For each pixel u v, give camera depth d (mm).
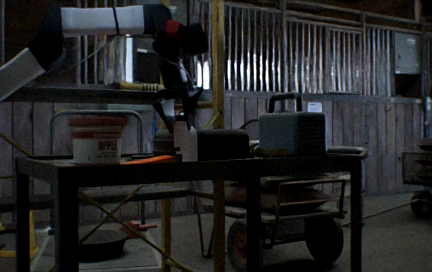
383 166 6725
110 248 2437
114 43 4810
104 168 1061
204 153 1266
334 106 6190
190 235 4182
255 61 5663
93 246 2392
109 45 7170
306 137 1361
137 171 1097
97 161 1116
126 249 2656
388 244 3783
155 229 4445
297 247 3723
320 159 1348
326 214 2996
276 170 1277
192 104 1234
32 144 4359
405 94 7300
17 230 1419
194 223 4727
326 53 6129
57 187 1016
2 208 1656
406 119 6985
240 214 3026
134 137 4904
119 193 1919
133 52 4904
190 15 5225
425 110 7122
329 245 3196
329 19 6234
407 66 6997
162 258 2249
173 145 1288
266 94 5722
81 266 2319
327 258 3198
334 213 3027
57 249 1021
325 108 6113
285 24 5793
